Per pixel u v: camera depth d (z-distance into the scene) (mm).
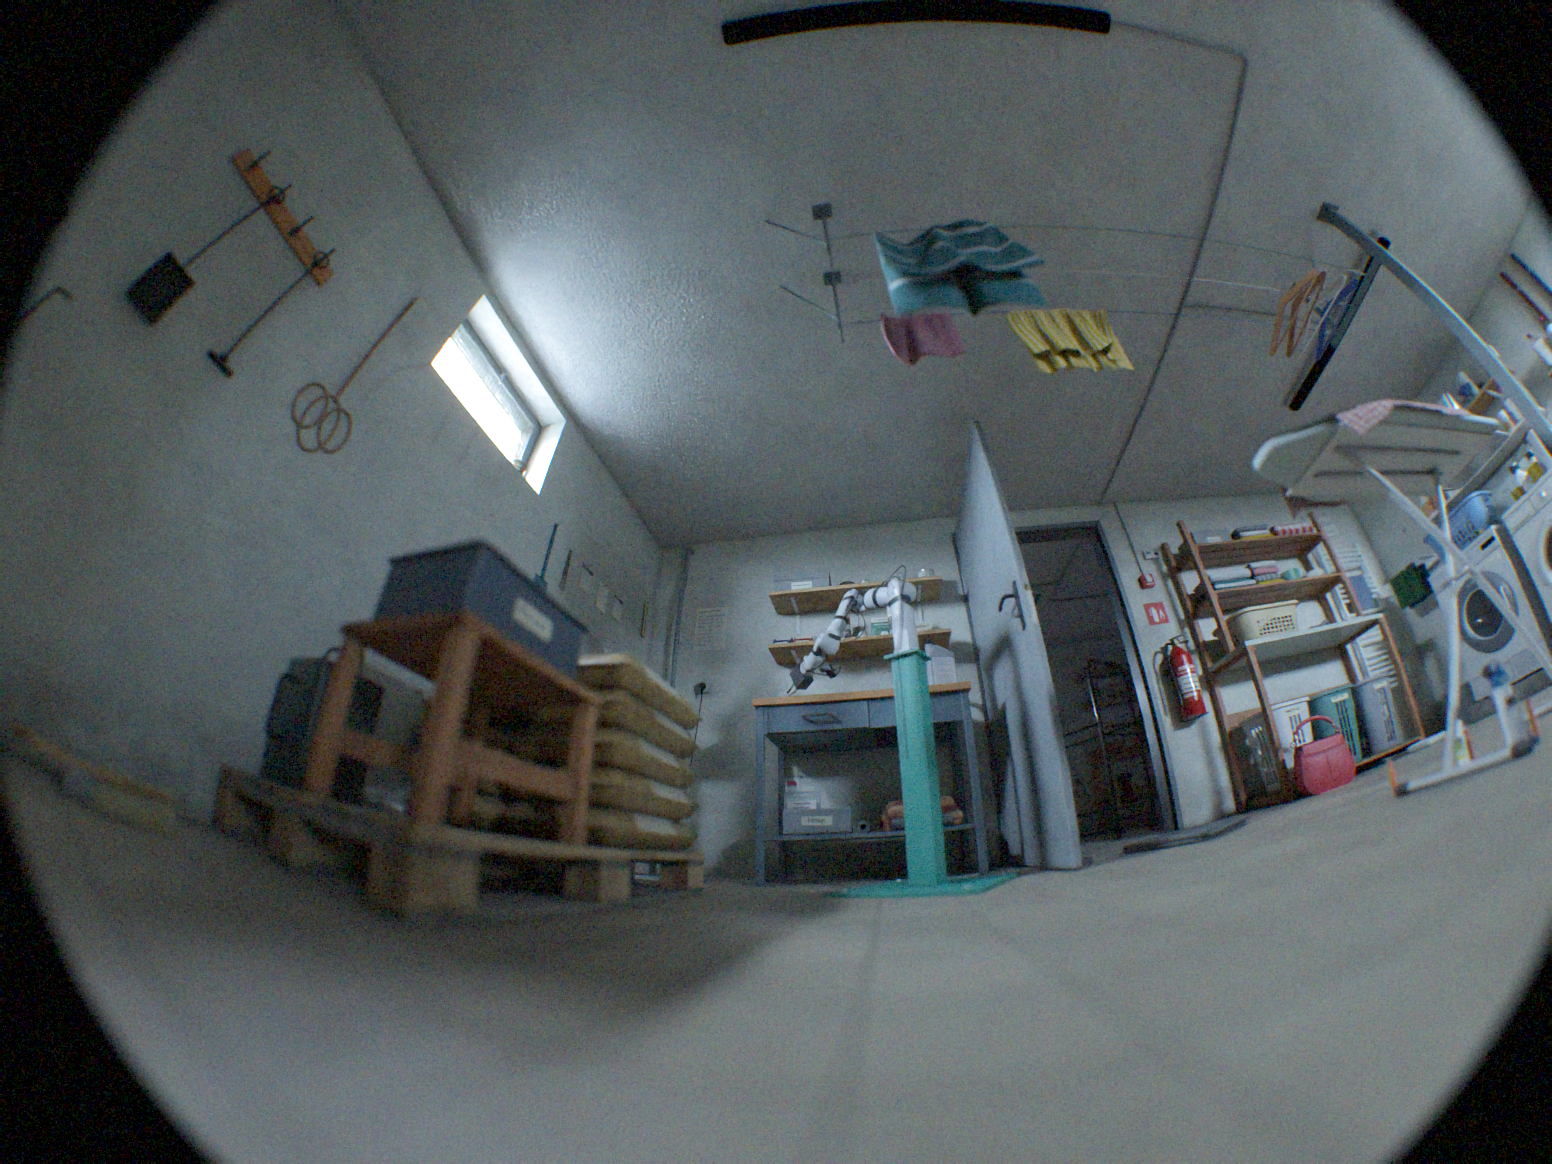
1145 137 1164
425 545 1433
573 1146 128
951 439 2668
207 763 605
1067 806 1426
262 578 826
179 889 214
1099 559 3047
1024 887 1157
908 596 2002
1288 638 2023
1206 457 2664
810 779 2614
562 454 2338
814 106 1233
